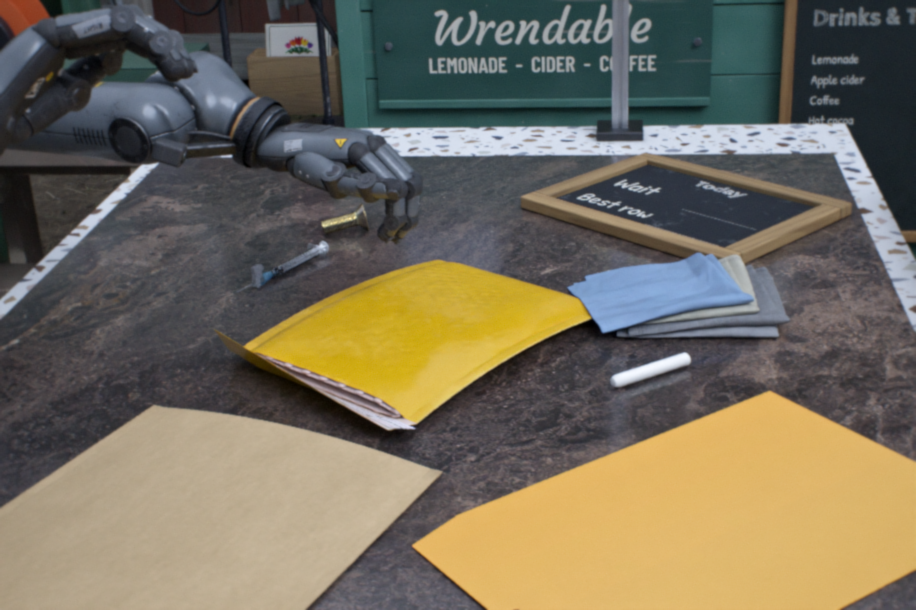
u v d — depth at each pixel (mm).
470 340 1155
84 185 4002
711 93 2448
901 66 2372
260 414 1097
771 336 1181
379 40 2471
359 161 1167
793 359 1148
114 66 927
